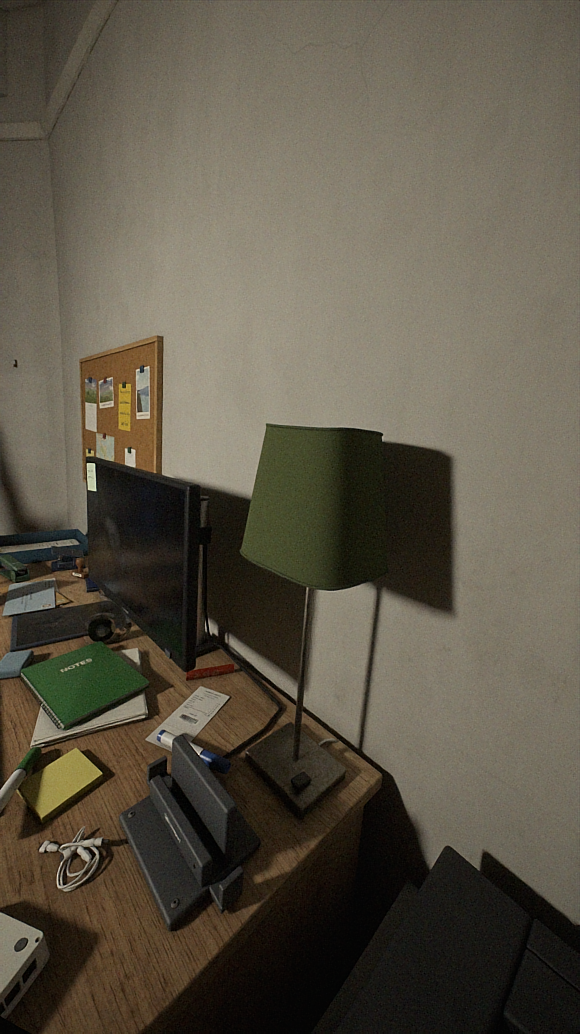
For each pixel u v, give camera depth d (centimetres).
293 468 45.8
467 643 50.7
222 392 87.3
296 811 52.1
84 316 152.3
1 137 167.5
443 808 55.0
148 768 53.9
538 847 46.6
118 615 100.9
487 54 44.7
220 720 68.1
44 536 157.2
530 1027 33.8
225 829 43.8
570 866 44.4
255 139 73.4
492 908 42.4
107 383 135.5
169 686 76.0
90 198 136.9
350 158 58.5
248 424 81.2
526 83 42.2
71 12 135.1
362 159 57.1
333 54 59.6
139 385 116.0
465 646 50.9
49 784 53.2
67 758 57.3
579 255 39.7
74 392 169.8
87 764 56.5
